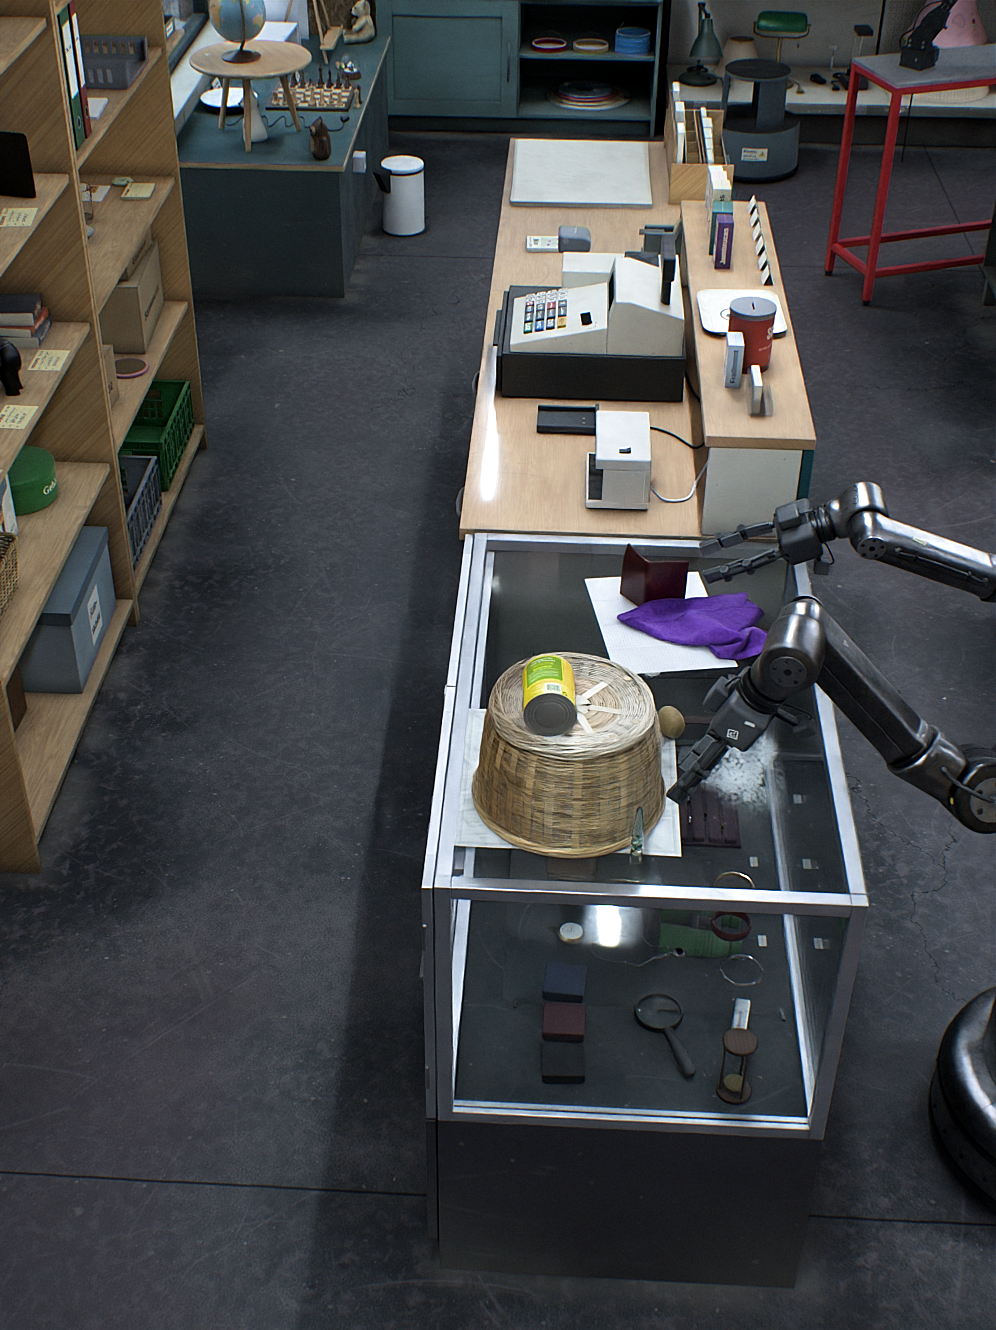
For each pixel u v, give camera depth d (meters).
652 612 2.936
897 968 3.531
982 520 5.007
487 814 2.495
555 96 7.885
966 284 6.419
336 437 5.411
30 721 4.059
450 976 2.510
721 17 7.931
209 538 4.909
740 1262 2.880
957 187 7.261
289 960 3.543
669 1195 2.784
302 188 6.056
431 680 4.348
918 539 2.759
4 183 3.675
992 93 7.715
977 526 4.979
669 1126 2.681
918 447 5.371
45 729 4.034
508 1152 2.744
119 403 4.508
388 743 4.137
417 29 7.532
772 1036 2.837
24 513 4.032
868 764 4.077
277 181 6.046
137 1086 3.270
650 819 2.487
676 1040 2.809
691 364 3.756
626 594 2.987
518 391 3.607
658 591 2.934
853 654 2.178
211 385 5.707
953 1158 3.074
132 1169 3.112
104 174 4.833
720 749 2.208
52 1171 3.108
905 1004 3.449
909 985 3.492
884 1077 3.294
